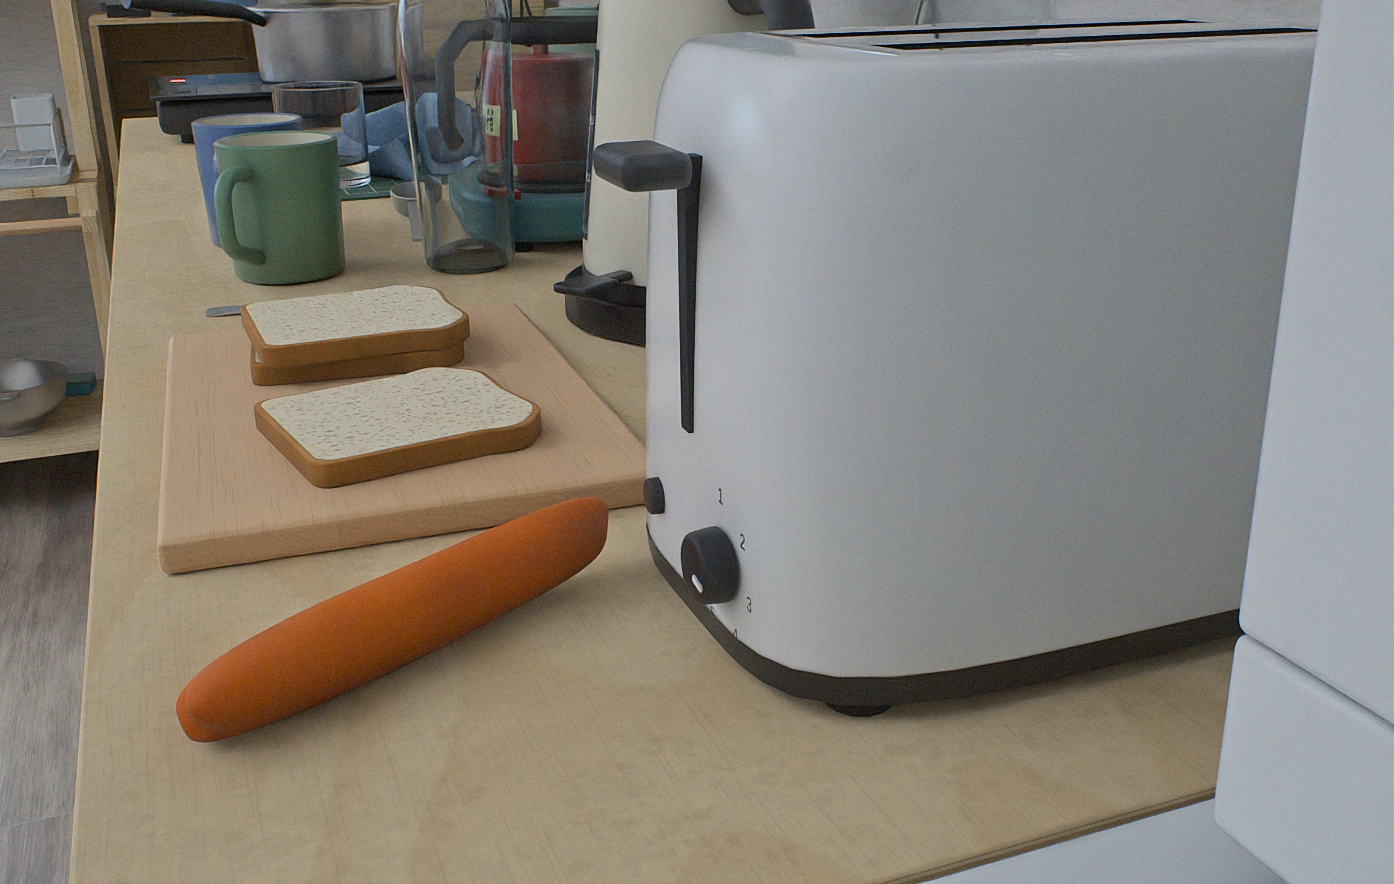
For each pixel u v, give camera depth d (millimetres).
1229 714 259
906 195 355
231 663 392
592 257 812
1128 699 417
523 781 379
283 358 660
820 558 389
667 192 436
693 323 423
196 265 996
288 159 903
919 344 367
